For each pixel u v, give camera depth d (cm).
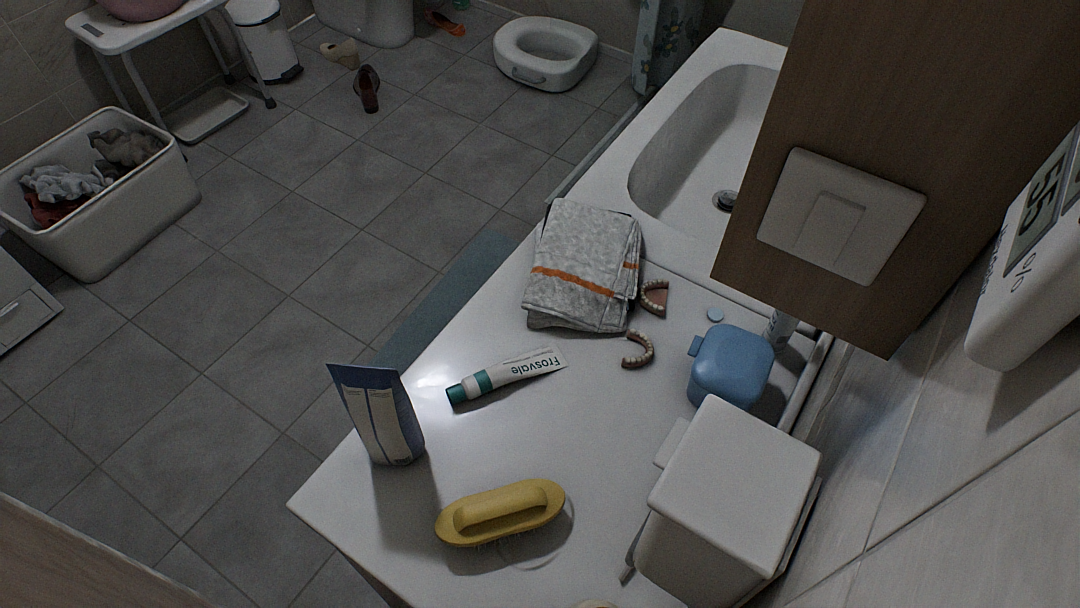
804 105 32.3
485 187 227.6
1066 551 13.4
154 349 188.1
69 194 193.4
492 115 251.4
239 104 255.3
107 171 212.2
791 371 85.3
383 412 66.7
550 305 87.3
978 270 32.2
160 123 222.5
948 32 26.5
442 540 69.2
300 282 202.6
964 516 19.0
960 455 21.8
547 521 70.6
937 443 24.7
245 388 180.3
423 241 212.6
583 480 76.7
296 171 233.0
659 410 82.1
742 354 78.2
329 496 75.7
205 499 161.6
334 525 73.7
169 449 169.6
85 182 195.1
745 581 40.1
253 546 154.8
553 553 71.7
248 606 146.9
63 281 203.4
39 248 197.0
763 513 39.3
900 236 33.5
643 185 119.1
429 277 203.5
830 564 30.5
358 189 227.3
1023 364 20.6
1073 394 16.5
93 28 204.2
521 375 83.4
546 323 88.7
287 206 222.5
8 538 24.5
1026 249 18.6
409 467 77.7
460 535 69.1
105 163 212.5
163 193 208.3
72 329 192.5
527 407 82.4
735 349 78.6
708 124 133.2
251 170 233.4
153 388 180.4
